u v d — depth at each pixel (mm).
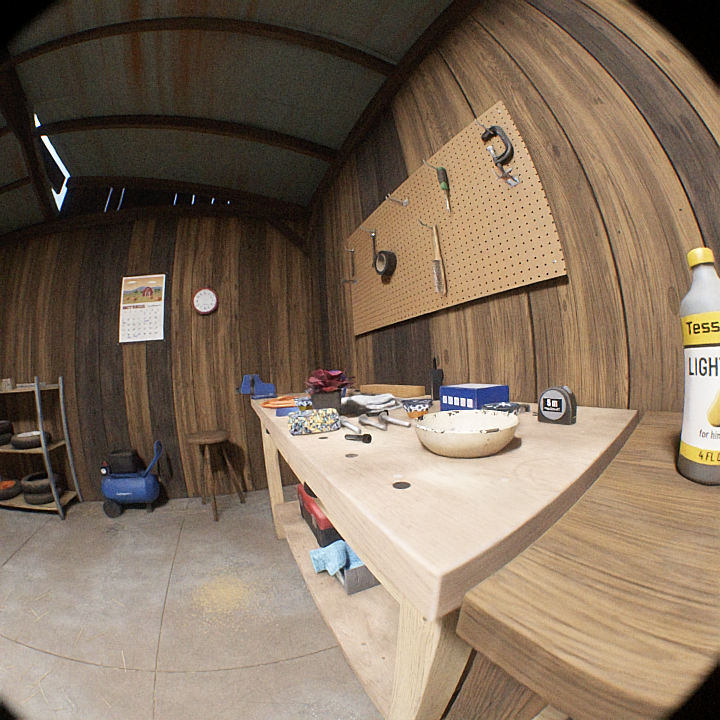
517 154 511
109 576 845
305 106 1225
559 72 275
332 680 526
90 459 1626
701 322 93
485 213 674
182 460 1964
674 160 149
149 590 847
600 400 451
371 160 1261
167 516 1608
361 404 771
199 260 2020
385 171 1160
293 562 1229
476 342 810
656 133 153
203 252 2030
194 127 1206
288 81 1013
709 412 87
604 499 144
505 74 424
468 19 379
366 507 216
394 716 227
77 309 1589
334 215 1802
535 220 530
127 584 837
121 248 1730
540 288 580
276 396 1361
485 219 679
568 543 115
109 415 1722
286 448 520
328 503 297
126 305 1767
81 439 1603
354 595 731
